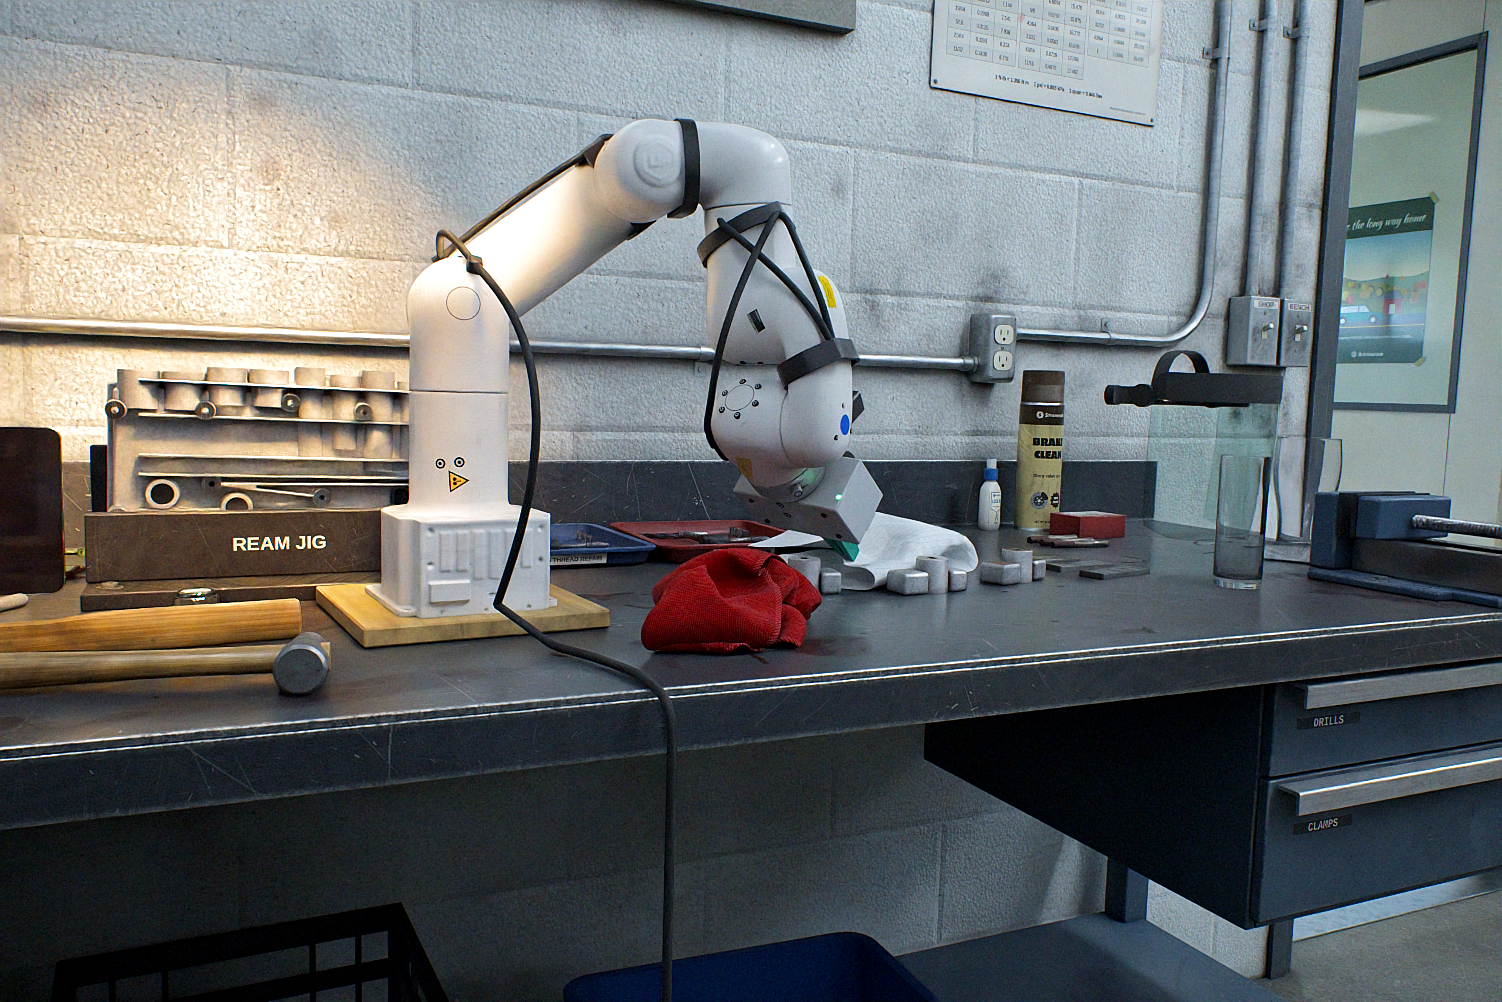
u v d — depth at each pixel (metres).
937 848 1.848
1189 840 1.168
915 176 1.707
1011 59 1.754
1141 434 1.944
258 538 1.065
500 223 1.072
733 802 1.682
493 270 1.056
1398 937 2.391
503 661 0.835
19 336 1.253
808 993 1.466
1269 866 1.094
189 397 1.054
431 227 1.422
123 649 0.825
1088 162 1.839
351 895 1.462
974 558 1.326
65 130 1.250
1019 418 1.748
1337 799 1.090
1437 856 1.203
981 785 1.480
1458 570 1.235
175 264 1.308
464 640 0.898
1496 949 2.351
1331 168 2.053
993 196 1.769
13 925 1.305
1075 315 1.859
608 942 1.619
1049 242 1.822
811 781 1.735
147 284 1.298
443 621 0.890
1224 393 1.627
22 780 0.620
